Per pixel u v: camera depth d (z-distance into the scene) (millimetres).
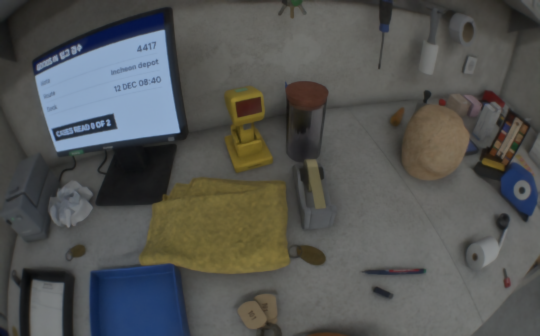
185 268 398
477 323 268
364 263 402
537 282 854
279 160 591
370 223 462
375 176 550
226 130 676
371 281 376
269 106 693
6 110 377
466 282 338
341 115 722
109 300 327
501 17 590
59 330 242
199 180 514
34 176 396
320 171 490
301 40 576
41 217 392
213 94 620
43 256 360
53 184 485
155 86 380
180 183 536
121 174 538
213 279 386
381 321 320
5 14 169
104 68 342
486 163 506
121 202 480
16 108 397
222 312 344
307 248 426
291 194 519
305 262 411
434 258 390
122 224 456
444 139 462
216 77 590
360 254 416
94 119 387
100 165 573
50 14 303
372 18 564
